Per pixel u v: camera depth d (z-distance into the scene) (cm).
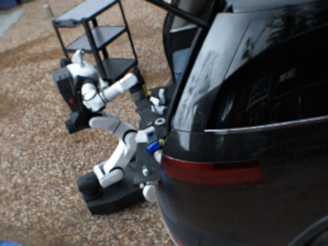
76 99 277.9
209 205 180.6
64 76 269.3
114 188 330.7
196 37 172.4
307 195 171.1
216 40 154.8
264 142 160.5
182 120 168.6
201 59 159.1
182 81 182.1
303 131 157.5
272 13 145.3
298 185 167.9
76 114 290.3
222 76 156.0
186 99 165.5
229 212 180.5
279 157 162.0
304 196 171.5
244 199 174.0
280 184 167.9
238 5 150.8
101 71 468.9
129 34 497.3
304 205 174.8
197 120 165.0
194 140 168.0
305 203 174.1
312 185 167.7
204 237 197.9
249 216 180.4
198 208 184.8
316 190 169.3
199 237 199.2
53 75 274.4
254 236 188.9
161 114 277.5
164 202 224.4
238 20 149.9
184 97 166.0
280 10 144.4
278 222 181.9
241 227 185.9
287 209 176.4
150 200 326.4
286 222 181.8
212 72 157.4
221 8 168.6
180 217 200.6
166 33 293.0
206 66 158.3
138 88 235.8
